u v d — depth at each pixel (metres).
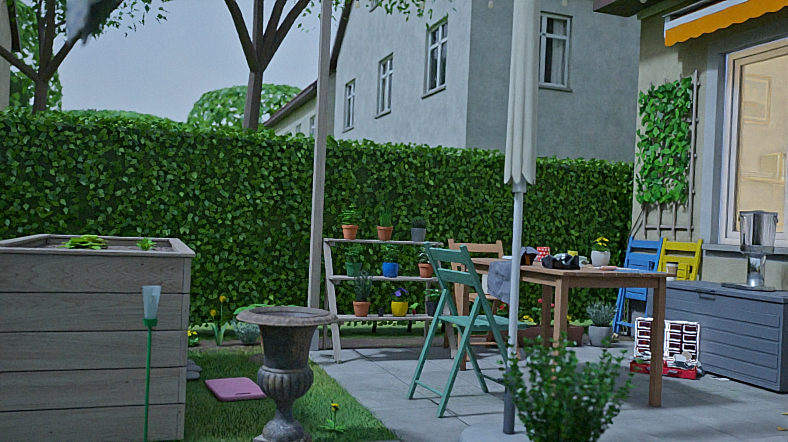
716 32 5.486
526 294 6.131
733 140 5.430
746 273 5.116
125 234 4.946
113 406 2.710
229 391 3.532
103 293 2.684
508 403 2.840
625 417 3.467
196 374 3.844
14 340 2.574
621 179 6.469
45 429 2.616
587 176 6.316
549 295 4.685
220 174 5.185
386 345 5.230
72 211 4.806
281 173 5.337
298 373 2.686
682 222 5.753
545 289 4.686
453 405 3.558
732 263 5.243
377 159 5.643
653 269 5.956
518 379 2.049
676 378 4.488
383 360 4.658
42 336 2.607
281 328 2.641
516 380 2.103
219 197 5.208
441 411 3.311
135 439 2.729
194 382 3.788
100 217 4.876
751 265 4.572
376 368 4.391
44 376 2.611
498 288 3.964
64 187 4.836
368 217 5.625
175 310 2.773
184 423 3.050
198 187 5.107
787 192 4.949
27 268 2.585
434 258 3.676
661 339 3.704
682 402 3.838
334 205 5.523
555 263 3.579
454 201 5.860
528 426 2.162
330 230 5.515
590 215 6.380
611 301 6.654
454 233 5.898
